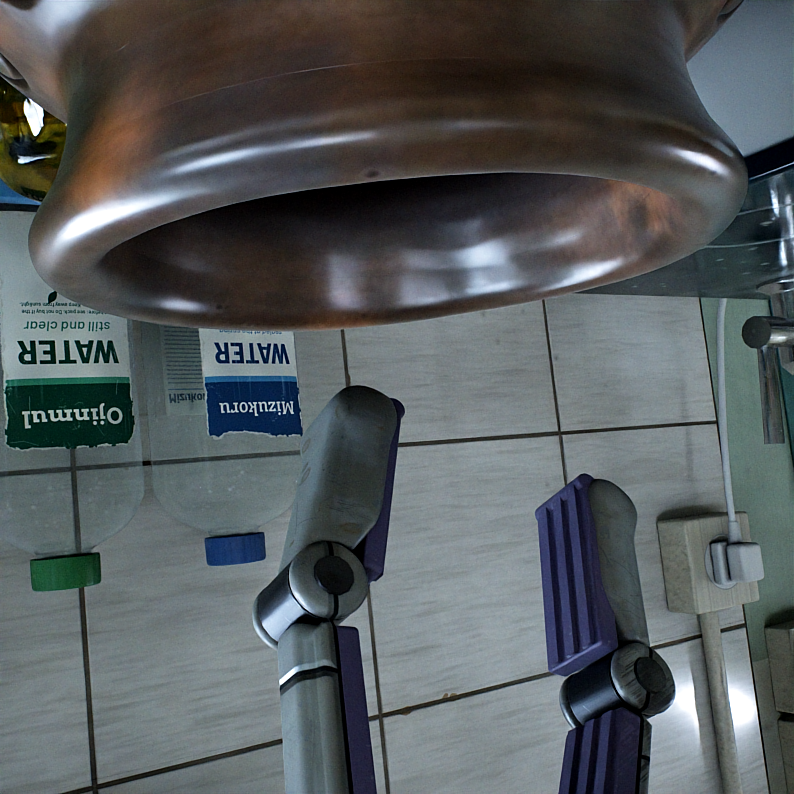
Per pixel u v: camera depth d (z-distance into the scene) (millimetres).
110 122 109
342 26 99
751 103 363
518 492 761
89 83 117
